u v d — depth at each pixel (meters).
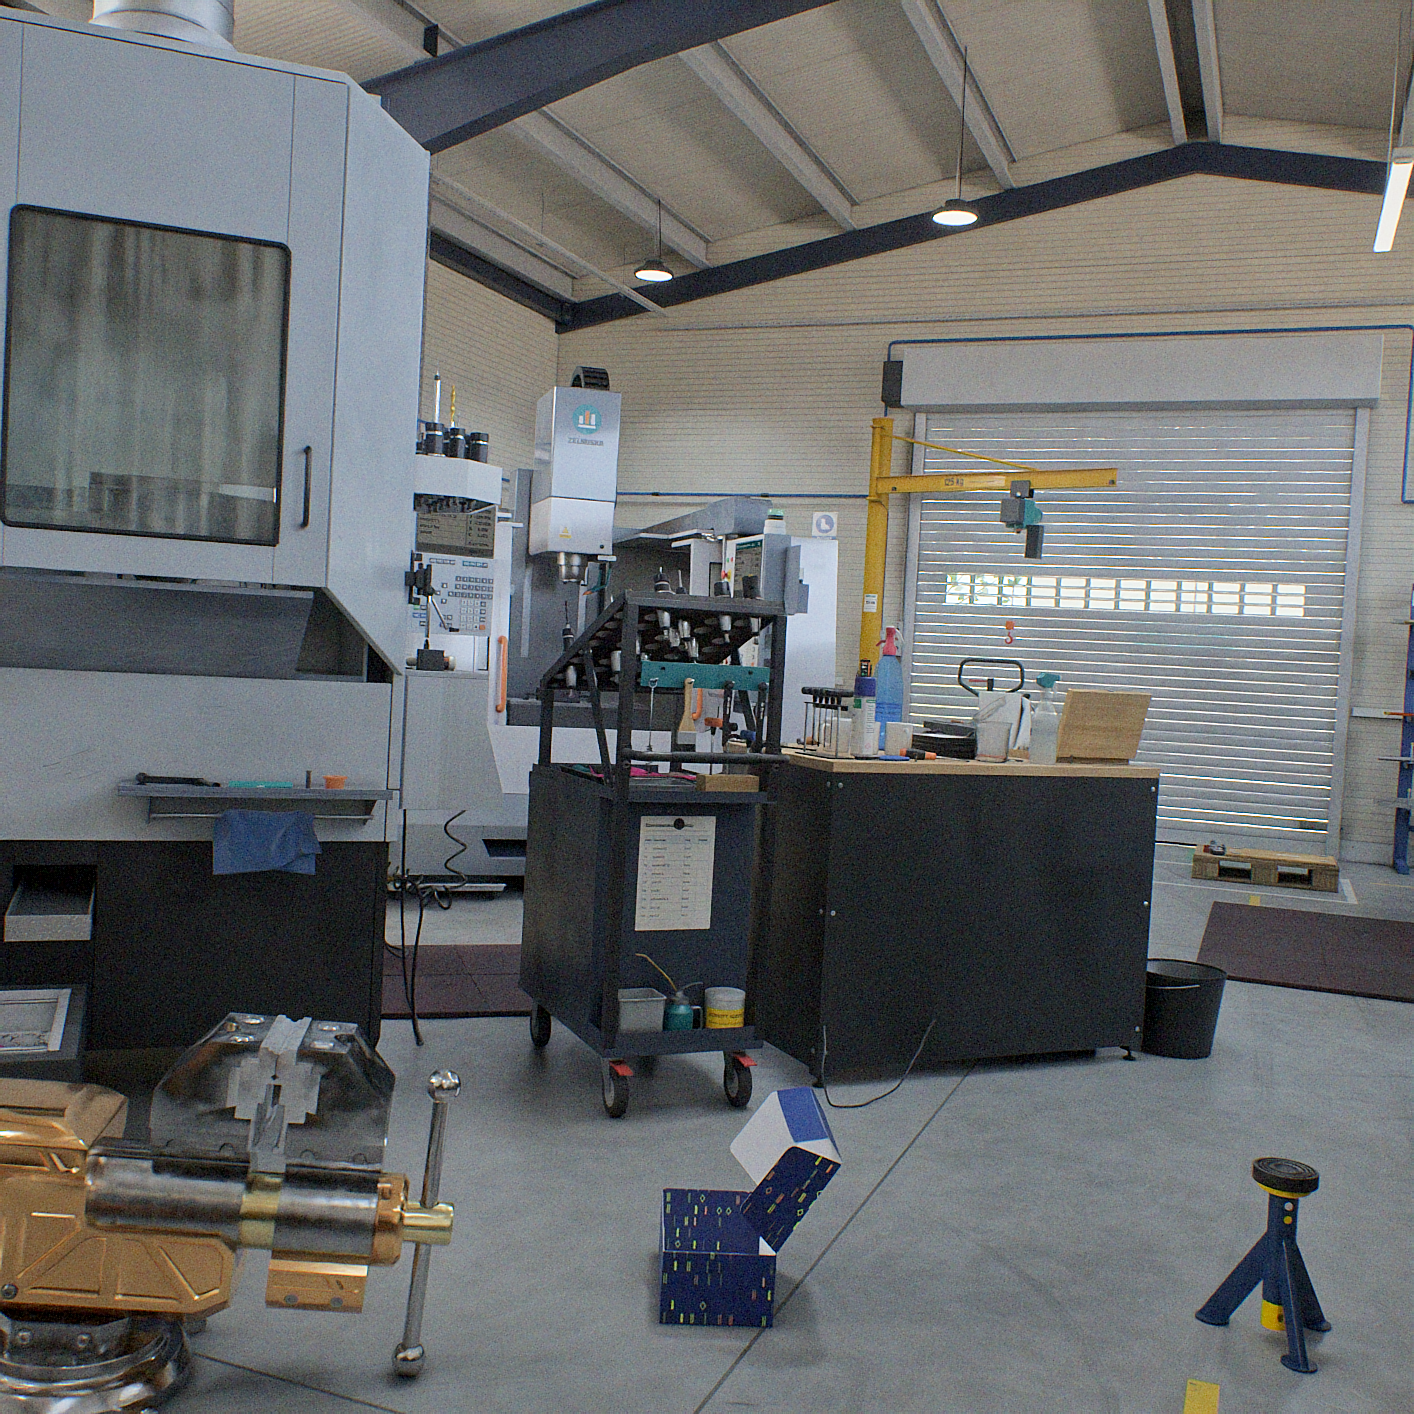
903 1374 2.378
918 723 10.906
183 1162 2.194
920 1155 3.447
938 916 4.071
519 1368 2.329
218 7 3.031
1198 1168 3.464
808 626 6.920
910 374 10.544
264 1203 2.197
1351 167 9.735
